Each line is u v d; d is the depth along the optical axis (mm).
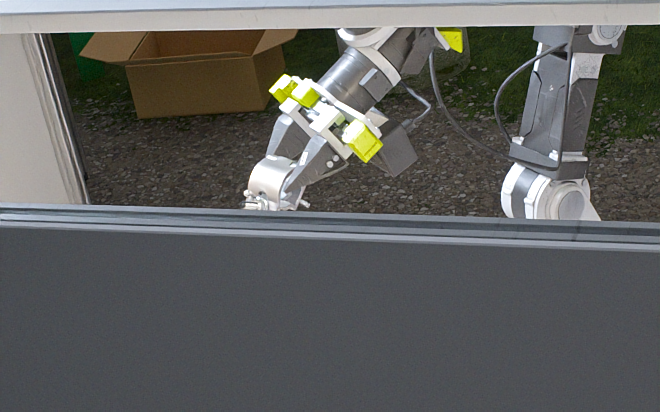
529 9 1017
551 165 1731
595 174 3894
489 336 846
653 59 4350
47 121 2088
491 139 4130
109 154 4436
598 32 1696
